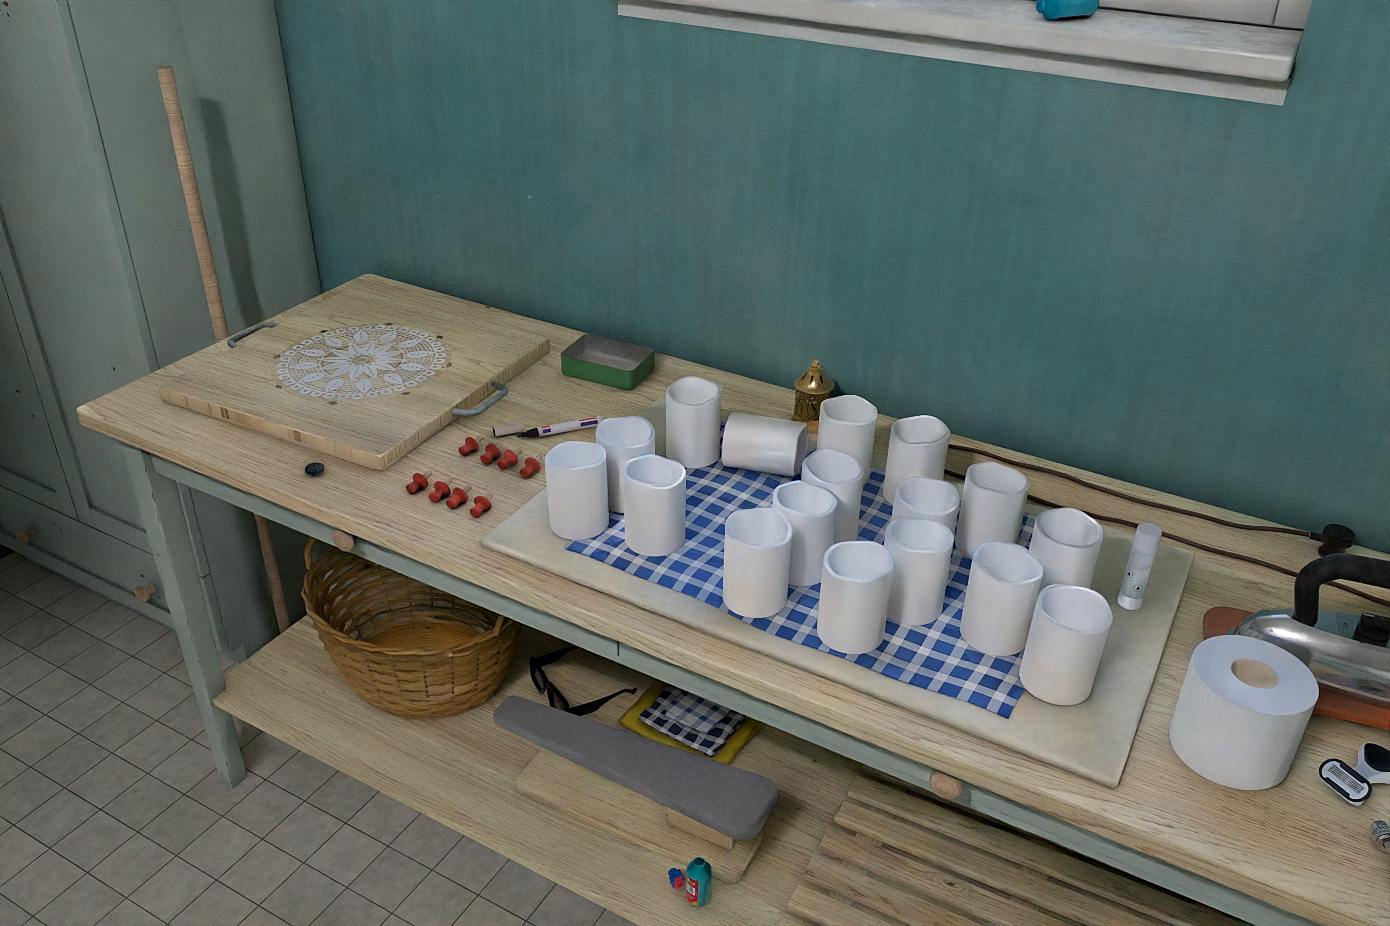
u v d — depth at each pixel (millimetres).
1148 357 1522
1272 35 1354
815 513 1381
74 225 1921
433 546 1435
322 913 1905
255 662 2097
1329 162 1316
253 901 1922
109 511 2307
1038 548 1297
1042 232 1517
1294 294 1398
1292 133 1322
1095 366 1564
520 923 1896
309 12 1978
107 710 2291
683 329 1884
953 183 1548
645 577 1370
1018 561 1271
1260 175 1358
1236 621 1305
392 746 1928
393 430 1624
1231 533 1494
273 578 2272
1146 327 1505
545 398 1766
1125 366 1543
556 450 1431
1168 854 1071
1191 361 1496
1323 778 1124
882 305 1683
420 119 1962
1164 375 1522
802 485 1369
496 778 1873
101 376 2092
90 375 2110
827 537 1336
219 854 2001
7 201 1988
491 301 2071
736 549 1270
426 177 2015
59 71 1744
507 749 1928
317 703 2011
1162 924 1664
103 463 2232
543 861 1736
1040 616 1173
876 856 1724
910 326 1676
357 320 1930
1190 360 1496
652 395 1781
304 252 2221
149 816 2069
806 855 1755
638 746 1772
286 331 1889
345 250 2202
